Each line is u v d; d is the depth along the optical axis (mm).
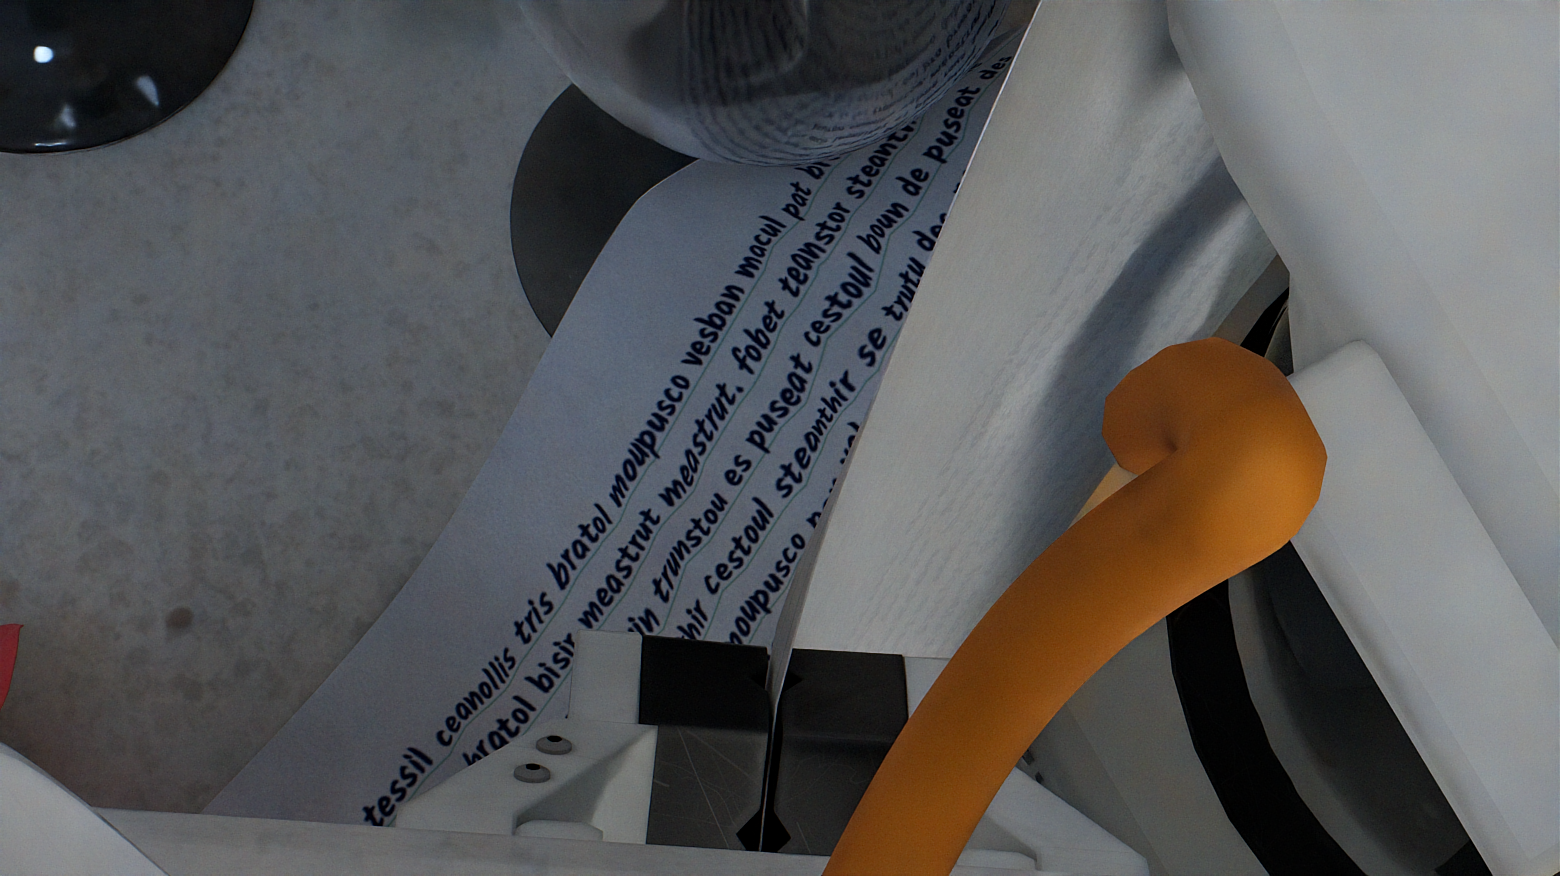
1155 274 423
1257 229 442
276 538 517
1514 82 294
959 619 441
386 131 532
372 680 514
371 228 529
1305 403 289
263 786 508
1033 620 144
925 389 350
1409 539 288
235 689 511
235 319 522
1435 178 291
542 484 512
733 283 497
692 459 508
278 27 532
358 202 529
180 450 516
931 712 151
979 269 343
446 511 523
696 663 283
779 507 505
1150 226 411
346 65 533
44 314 516
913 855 154
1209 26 292
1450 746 286
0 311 514
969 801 153
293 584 516
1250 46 291
